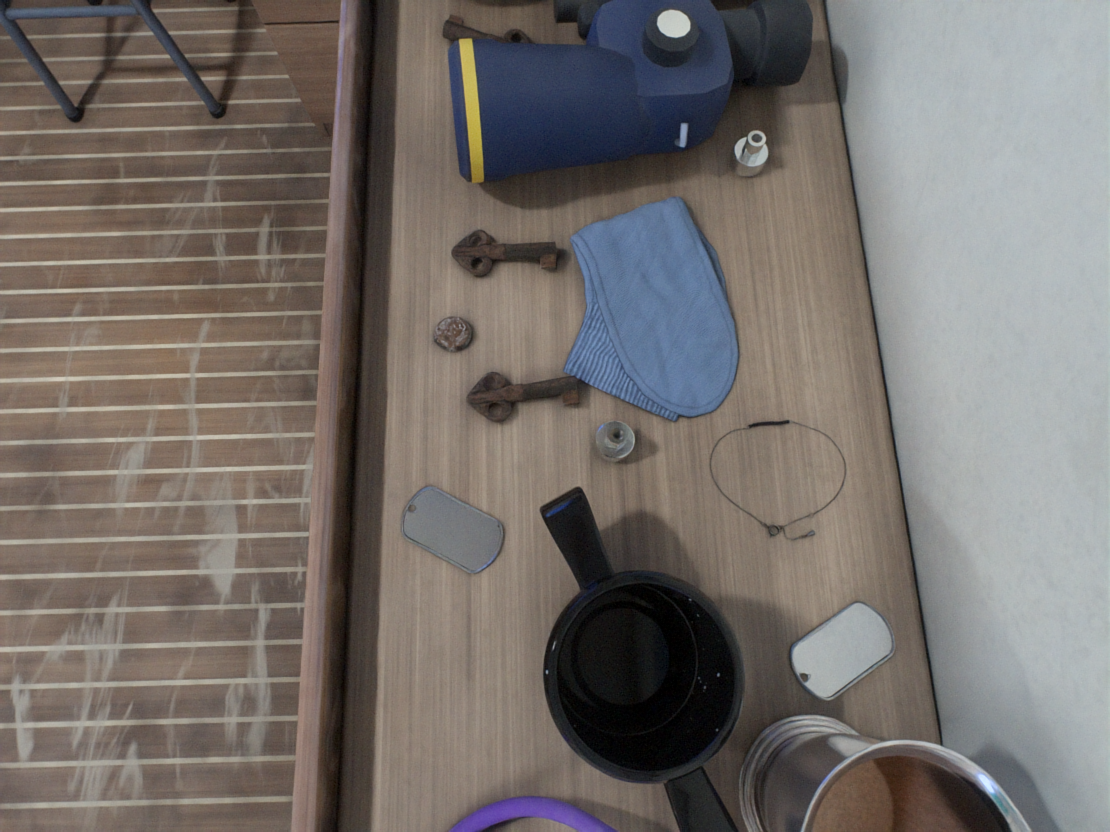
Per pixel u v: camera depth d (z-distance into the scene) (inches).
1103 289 8.47
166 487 45.22
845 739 10.10
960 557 11.56
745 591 12.74
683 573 12.83
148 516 44.74
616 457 12.99
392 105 15.49
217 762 40.99
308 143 51.76
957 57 11.27
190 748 41.20
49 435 46.18
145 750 41.19
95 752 41.19
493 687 12.35
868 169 14.41
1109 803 8.59
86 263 49.39
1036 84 9.51
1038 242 9.55
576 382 13.79
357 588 12.81
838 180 14.90
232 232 49.92
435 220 14.74
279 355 47.48
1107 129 8.34
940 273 11.92
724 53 13.38
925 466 12.55
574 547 10.85
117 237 49.90
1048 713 9.61
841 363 13.84
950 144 11.52
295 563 43.90
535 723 12.20
